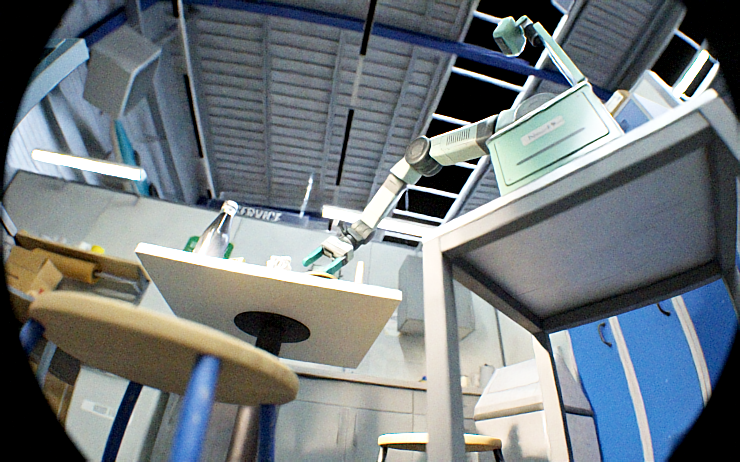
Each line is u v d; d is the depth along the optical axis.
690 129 0.294
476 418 1.289
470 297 2.839
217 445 1.541
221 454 1.520
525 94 6.056
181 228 2.946
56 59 0.824
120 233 2.759
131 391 0.419
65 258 2.236
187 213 3.061
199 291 0.778
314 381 1.896
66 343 0.319
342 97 6.364
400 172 1.034
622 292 0.590
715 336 0.834
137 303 2.379
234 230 3.068
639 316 1.158
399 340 2.765
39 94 0.789
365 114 6.674
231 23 5.181
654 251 0.487
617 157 0.345
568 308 0.649
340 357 1.087
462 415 0.351
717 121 0.271
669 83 5.576
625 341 1.194
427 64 5.873
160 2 4.750
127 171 2.675
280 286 0.723
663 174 0.368
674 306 1.020
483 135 0.845
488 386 1.416
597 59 5.689
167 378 0.373
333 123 6.871
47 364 1.411
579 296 0.609
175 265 0.688
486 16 5.110
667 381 0.970
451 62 5.717
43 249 2.317
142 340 0.256
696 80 5.397
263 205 8.559
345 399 1.872
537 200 0.398
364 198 8.647
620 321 1.241
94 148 4.154
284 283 0.711
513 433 1.131
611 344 1.255
